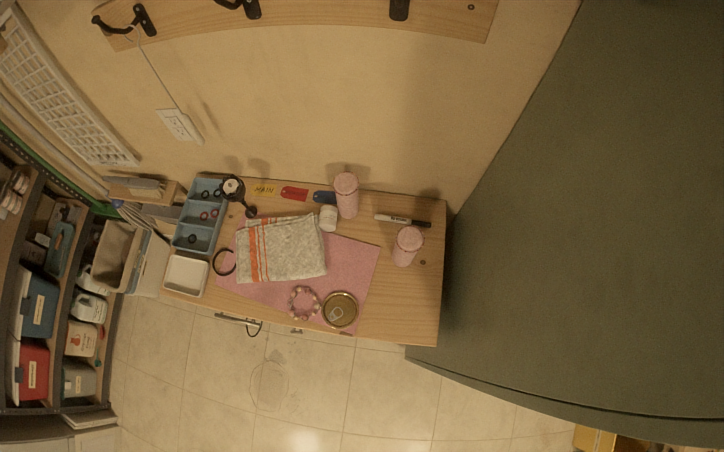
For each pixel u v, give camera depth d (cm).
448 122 48.5
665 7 9.8
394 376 139.3
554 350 26.0
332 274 67.2
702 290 9.6
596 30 20.2
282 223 70.0
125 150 64.4
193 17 30.1
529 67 33.9
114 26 28.9
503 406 130.7
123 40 31.9
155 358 139.6
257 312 64.5
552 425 123.7
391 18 29.7
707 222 9.7
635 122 17.0
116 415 123.3
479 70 36.9
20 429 50.4
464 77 38.7
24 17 20.2
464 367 53.0
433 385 137.0
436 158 59.0
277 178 76.6
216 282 66.5
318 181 75.3
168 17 29.5
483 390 41.8
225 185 60.2
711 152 9.1
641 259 16.2
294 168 70.7
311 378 139.1
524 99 39.6
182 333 145.9
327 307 64.4
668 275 13.0
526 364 31.1
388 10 28.9
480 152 54.4
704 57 7.8
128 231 146.8
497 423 127.4
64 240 110.8
